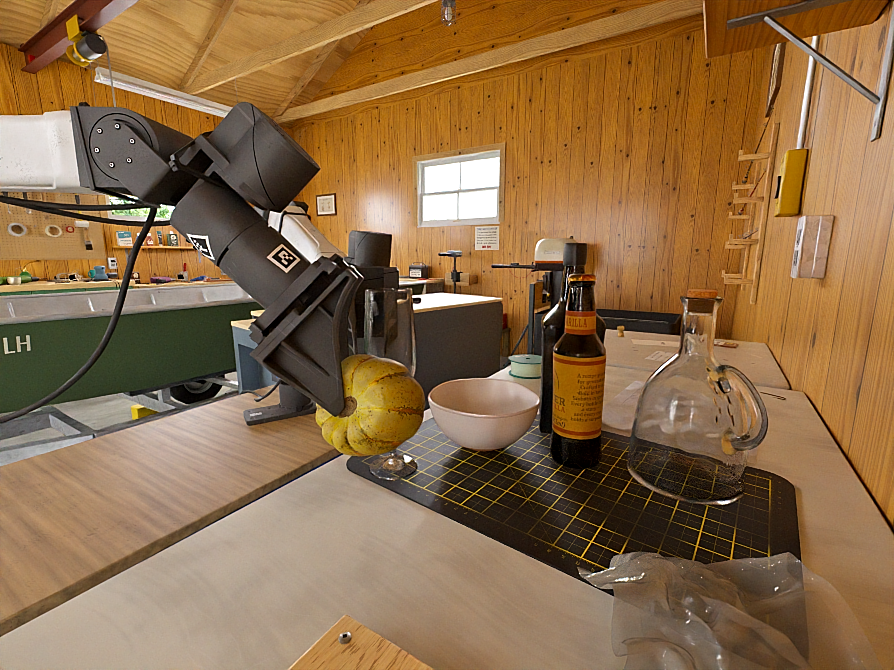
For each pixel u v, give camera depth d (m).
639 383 0.844
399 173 5.217
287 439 0.758
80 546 0.479
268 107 5.611
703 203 3.582
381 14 3.237
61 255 4.057
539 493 0.451
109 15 2.863
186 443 0.742
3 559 0.459
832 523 0.404
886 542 0.377
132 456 0.694
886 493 0.425
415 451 0.547
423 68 4.813
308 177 0.344
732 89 3.361
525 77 4.216
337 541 0.379
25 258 3.848
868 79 0.633
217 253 0.335
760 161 2.526
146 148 0.307
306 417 0.861
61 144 0.314
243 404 0.937
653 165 3.737
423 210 5.164
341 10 4.731
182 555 0.361
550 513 0.416
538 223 4.375
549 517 0.409
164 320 1.848
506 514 0.414
